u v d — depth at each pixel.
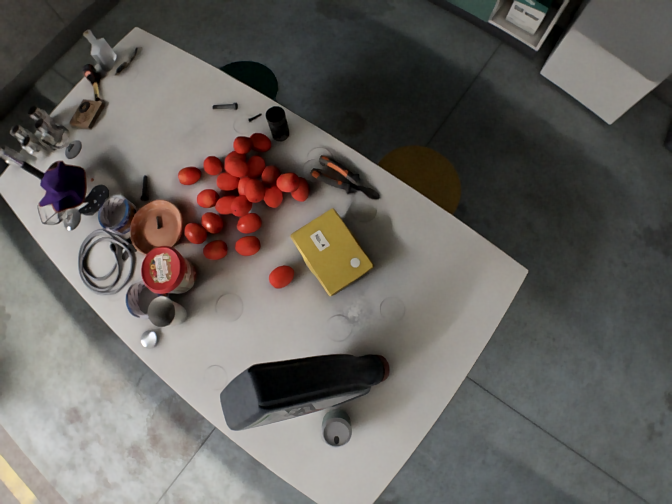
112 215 0.941
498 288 0.872
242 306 0.875
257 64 1.394
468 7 1.837
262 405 0.542
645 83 1.405
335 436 0.697
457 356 0.835
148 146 0.989
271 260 0.901
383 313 0.864
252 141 0.917
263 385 0.558
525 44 1.865
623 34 1.302
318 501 0.759
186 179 0.916
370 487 0.766
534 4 1.626
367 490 0.764
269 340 0.854
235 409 0.592
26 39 1.782
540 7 1.619
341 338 0.852
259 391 0.550
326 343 0.850
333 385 0.646
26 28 1.745
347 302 0.872
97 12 2.071
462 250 0.897
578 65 1.612
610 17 1.282
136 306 0.862
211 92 1.028
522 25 1.800
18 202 0.964
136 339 0.858
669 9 1.127
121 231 0.905
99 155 0.990
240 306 0.875
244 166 0.882
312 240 0.842
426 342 0.845
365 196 0.936
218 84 1.034
